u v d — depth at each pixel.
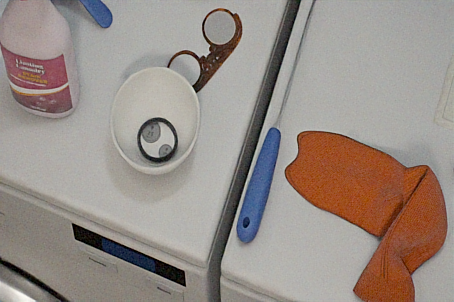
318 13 1.568
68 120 1.513
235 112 1.513
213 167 1.484
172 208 1.463
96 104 1.521
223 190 1.472
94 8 1.559
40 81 1.456
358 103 1.515
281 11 1.573
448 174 1.475
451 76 1.528
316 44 1.550
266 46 1.551
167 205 1.465
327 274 1.426
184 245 1.444
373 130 1.500
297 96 1.521
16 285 1.665
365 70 1.534
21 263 1.655
